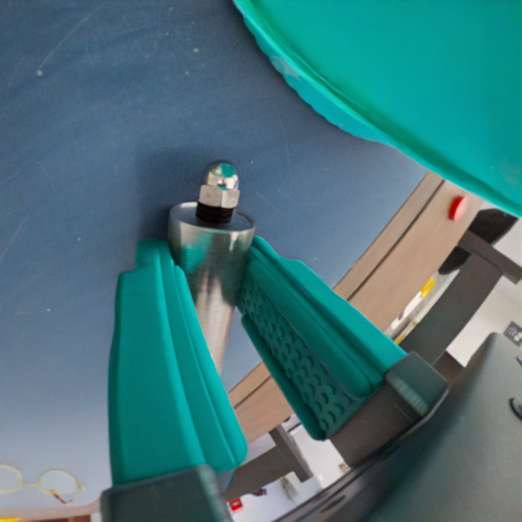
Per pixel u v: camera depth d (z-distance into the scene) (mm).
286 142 82
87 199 60
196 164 73
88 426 123
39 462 122
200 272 66
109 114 50
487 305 2587
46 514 237
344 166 101
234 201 67
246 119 71
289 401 52
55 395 94
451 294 329
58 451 124
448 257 1296
